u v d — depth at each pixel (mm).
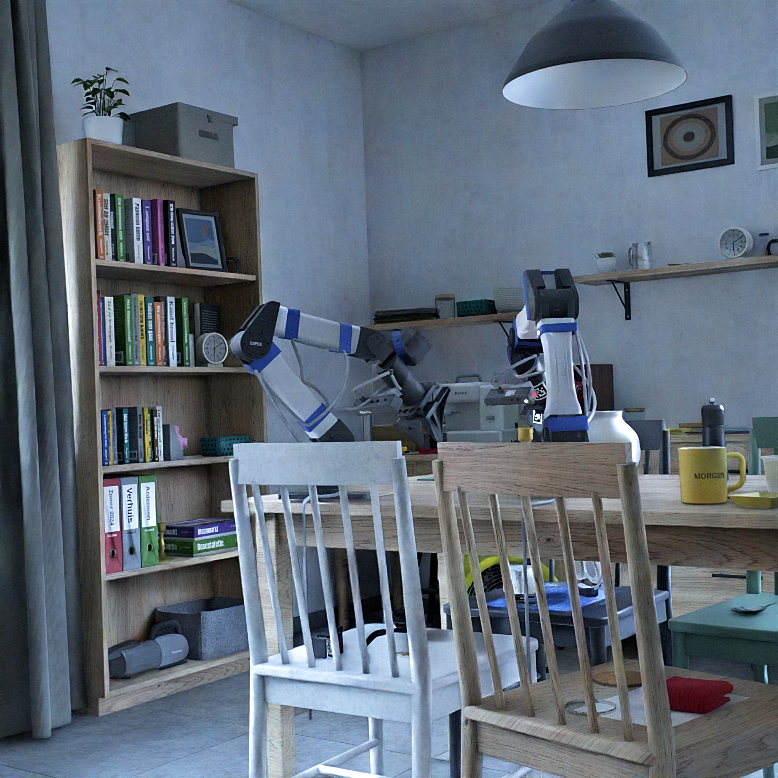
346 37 5190
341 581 4872
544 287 2321
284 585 2474
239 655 4128
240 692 3889
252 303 4309
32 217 3496
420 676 2021
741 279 4365
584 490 1611
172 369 3935
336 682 2119
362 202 5370
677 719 1740
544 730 1733
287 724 2471
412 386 2422
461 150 5083
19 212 3405
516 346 2554
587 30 2282
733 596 3918
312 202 5072
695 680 1843
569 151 4777
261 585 2479
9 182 3403
